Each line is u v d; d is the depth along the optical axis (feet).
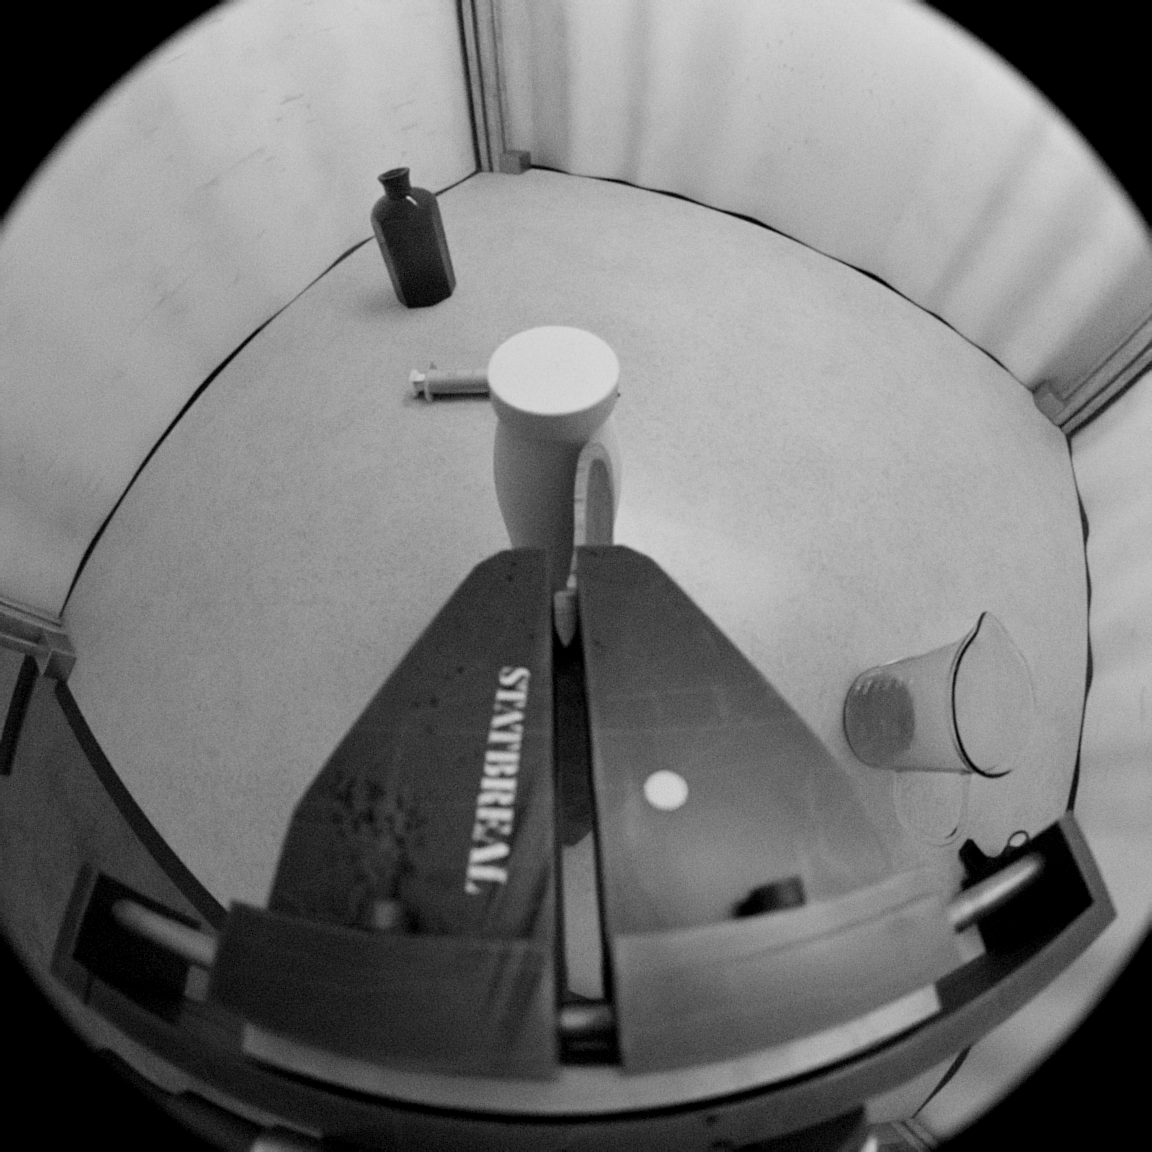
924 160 0.881
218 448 1.128
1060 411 1.193
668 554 1.002
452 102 1.308
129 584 0.970
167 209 0.697
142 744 0.812
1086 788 0.699
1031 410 1.274
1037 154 0.493
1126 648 0.725
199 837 0.746
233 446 1.127
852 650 0.924
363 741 0.176
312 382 1.203
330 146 1.042
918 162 0.904
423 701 0.195
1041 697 0.856
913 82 0.598
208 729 0.843
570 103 1.343
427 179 1.592
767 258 1.466
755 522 1.032
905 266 1.352
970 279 1.178
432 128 1.357
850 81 0.745
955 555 1.011
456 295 1.331
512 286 1.342
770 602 0.964
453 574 0.984
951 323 1.415
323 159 1.072
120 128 0.346
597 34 0.959
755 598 0.967
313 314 1.337
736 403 1.160
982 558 1.009
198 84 0.433
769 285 1.388
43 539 0.810
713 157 1.383
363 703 0.884
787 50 0.763
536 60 1.176
